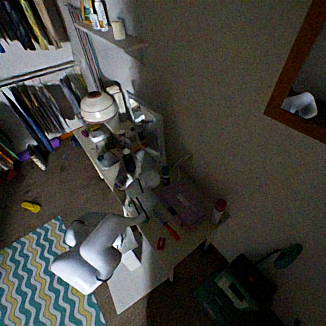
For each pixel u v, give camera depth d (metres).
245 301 1.034
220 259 1.638
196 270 1.591
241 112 0.705
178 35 0.769
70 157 2.567
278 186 0.737
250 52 0.569
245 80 0.627
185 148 1.184
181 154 1.281
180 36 0.763
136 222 0.684
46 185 2.269
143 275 1.575
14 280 1.610
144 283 1.536
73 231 0.804
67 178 2.325
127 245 1.108
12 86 2.104
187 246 1.015
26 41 1.580
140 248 1.721
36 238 1.840
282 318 1.274
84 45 1.786
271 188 0.772
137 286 1.525
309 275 0.849
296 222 0.754
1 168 2.154
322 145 0.536
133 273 1.589
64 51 2.198
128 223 0.667
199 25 0.666
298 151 0.601
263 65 0.557
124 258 1.297
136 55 1.034
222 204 0.934
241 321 1.364
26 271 1.651
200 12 0.639
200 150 1.065
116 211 1.995
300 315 1.075
